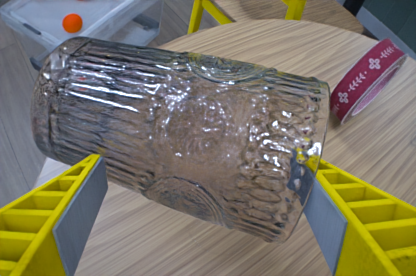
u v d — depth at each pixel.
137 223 0.277
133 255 0.263
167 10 1.540
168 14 1.526
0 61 1.254
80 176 0.118
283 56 0.406
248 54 0.398
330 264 0.100
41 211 0.094
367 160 0.345
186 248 0.272
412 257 0.073
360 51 0.439
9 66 1.247
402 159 0.354
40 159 1.069
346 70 0.413
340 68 0.412
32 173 1.039
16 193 0.994
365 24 1.725
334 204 0.100
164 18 1.507
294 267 0.276
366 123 0.372
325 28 0.452
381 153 0.353
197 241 0.277
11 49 1.294
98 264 0.254
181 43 0.391
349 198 0.110
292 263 0.278
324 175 0.121
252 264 0.273
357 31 0.949
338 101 0.314
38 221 0.093
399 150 0.360
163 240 0.273
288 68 0.396
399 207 0.096
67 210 0.097
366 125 0.370
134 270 0.256
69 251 0.095
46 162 0.291
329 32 0.448
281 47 0.414
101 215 0.275
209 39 0.401
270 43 0.415
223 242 0.280
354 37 0.453
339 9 0.994
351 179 0.115
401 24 1.539
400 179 0.339
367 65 0.287
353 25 0.962
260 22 0.434
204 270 0.265
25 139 1.096
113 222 0.274
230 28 0.418
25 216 0.092
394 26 1.580
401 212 0.096
